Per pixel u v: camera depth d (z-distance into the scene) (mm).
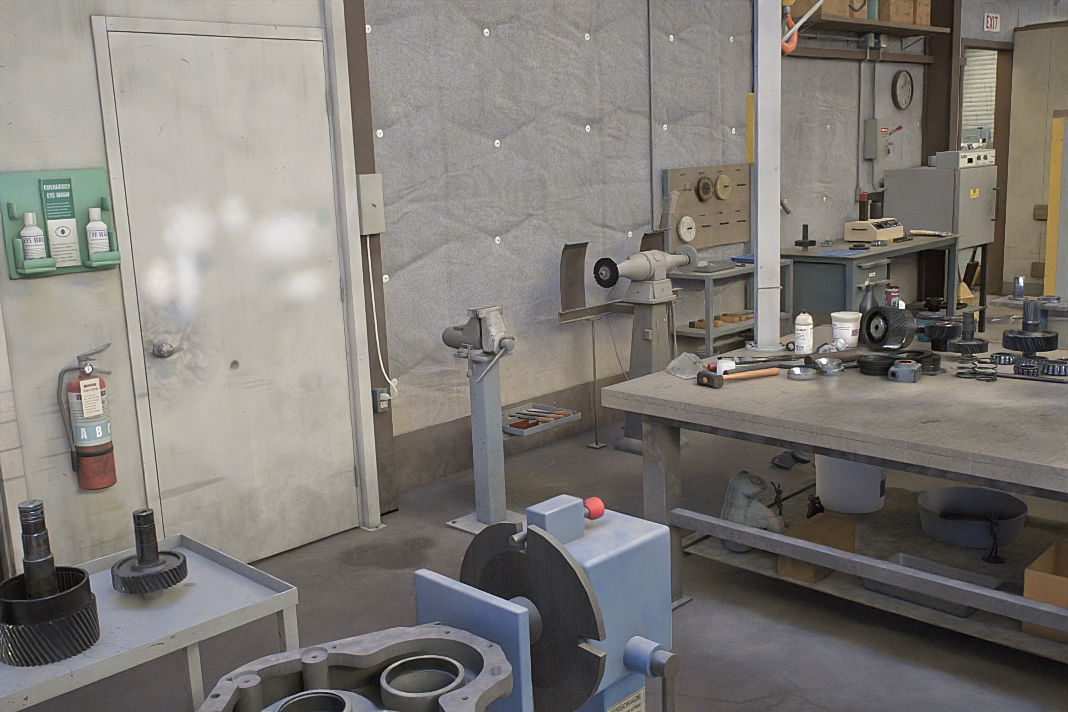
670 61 6515
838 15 7254
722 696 3238
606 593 1827
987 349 3930
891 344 4128
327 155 4474
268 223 4308
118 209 3863
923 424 3131
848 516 4151
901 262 9004
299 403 4508
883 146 8332
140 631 2009
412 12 5080
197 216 4085
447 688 1556
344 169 4482
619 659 1874
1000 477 2802
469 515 4887
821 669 3377
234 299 4237
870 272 7134
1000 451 2840
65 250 3720
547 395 6008
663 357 5753
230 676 1591
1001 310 9839
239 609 2020
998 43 9927
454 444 5540
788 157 7587
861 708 3139
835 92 7934
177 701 3341
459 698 1501
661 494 3776
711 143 6891
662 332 5730
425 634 1703
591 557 1810
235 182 4184
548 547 1784
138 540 2128
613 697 1964
